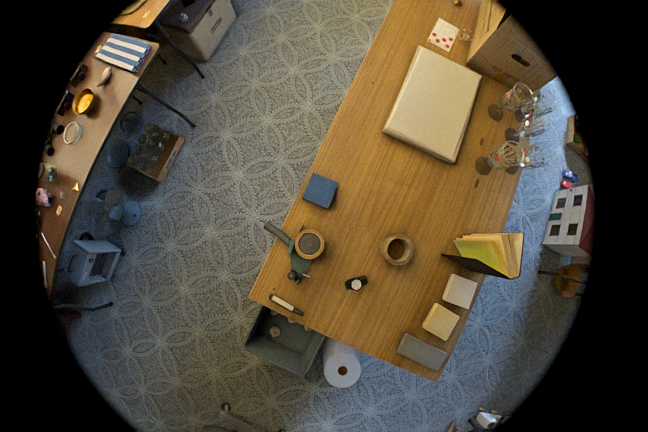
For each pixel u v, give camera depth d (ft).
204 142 5.803
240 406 5.301
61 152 3.314
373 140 2.894
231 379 5.356
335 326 2.724
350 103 2.932
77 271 4.456
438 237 2.800
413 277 2.765
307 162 5.755
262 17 6.085
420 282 2.760
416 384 5.331
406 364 2.684
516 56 2.567
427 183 2.851
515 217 5.636
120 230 5.639
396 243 2.796
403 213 2.823
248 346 4.745
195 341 5.428
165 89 5.928
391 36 3.010
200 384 5.343
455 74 2.860
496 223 2.810
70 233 5.636
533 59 2.314
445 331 2.616
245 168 5.748
